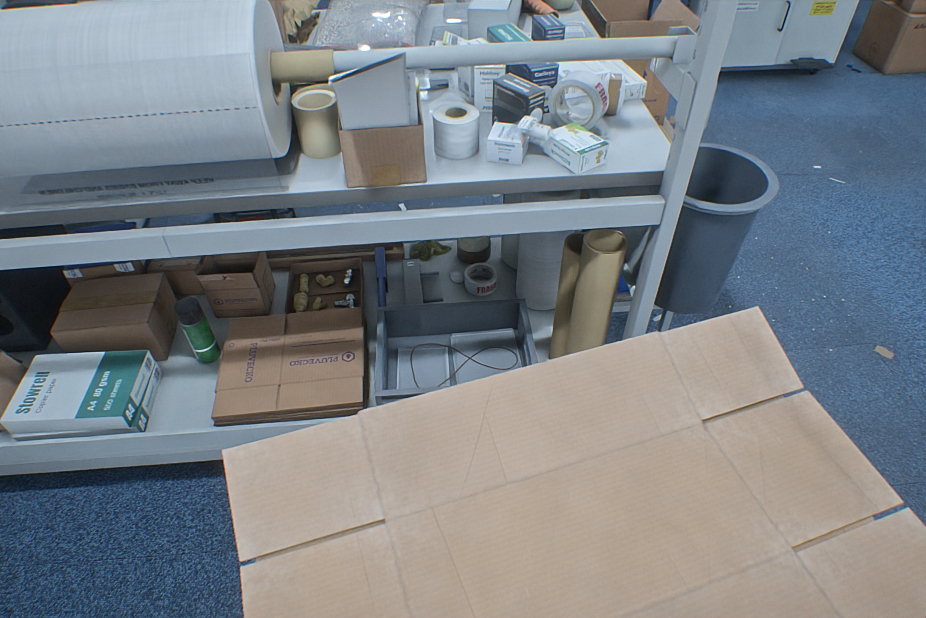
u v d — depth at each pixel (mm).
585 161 1076
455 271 1928
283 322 1656
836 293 2159
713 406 918
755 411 918
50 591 1454
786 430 892
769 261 2286
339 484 819
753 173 1336
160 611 1422
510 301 1664
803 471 843
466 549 775
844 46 3730
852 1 3082
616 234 1261
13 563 1503
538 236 1616
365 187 1065
